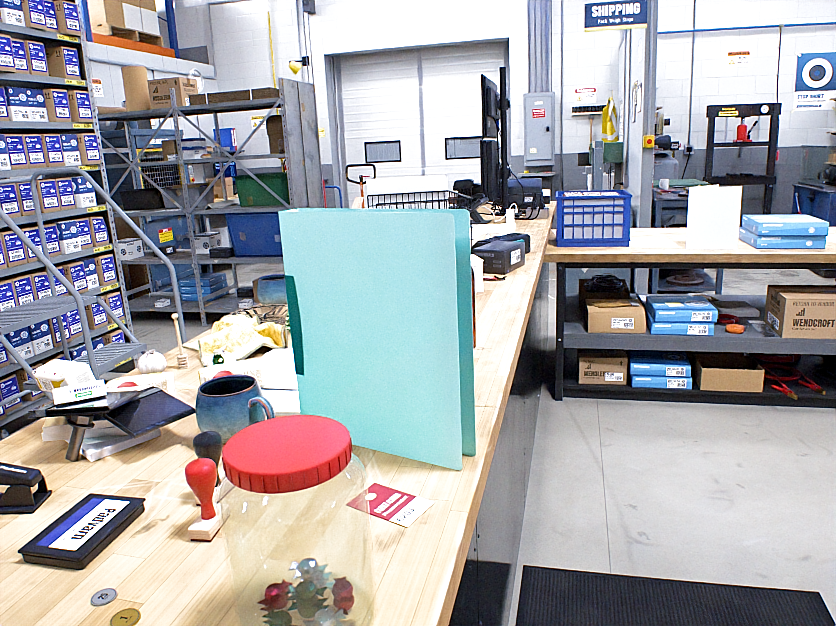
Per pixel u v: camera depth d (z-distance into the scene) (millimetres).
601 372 3208
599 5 4388
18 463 809
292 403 953
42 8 3007
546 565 1975
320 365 818
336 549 607
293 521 657
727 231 2910
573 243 3184
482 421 876
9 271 2897
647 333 3065
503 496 1503
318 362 819
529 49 7140
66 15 3152
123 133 5615
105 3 6804
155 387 908
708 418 2939
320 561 589
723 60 6722
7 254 2886
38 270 3163
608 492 2370
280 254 4793
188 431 888
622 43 6481
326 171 8201
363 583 556
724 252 2858
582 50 7051
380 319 747
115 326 3621
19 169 2937
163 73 7115
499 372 1060
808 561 1900
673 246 3076
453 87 7796
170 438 868
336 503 688
